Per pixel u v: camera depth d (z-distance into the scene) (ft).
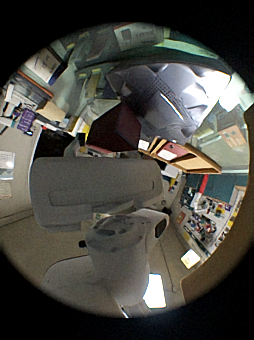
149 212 0.389
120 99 0.248
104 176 0.265
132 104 0.257
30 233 1.480
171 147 0.645
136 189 0.324
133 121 0.285
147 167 0.381
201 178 6.223
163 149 0.783
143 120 0.343
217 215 3.036
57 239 2.353
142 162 0.373
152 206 11.633
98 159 0.272
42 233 2.023
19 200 1.737
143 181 0.345
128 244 0.166
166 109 0.210
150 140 0.730
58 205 0.171
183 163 0.913
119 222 0.323
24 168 1.964
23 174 1.952
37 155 8.409
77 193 0.213
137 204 0.289
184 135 0.288
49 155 10.940
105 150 0.407
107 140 0.278
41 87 0.221
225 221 2.239
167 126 0.300
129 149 0.337
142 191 0.336
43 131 7.262
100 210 0.204
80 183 0.220
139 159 0.375
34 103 0.471
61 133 7.287
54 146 11.374
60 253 1.749
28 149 1.957
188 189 8.174
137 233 0.218
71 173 0.212
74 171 0.219
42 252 1.191
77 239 3.125
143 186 0.347
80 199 0.212
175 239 5.686
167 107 0.199
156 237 0.231
